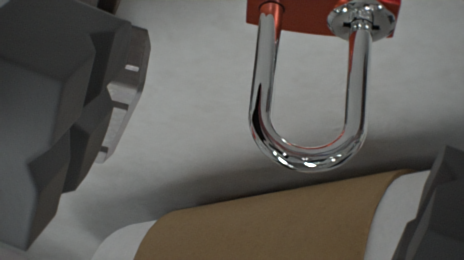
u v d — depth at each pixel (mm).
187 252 231
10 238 96
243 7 195
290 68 210
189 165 247
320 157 133
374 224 210
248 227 227
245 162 243
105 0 177
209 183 253
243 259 221
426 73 206
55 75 87
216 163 245
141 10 199
